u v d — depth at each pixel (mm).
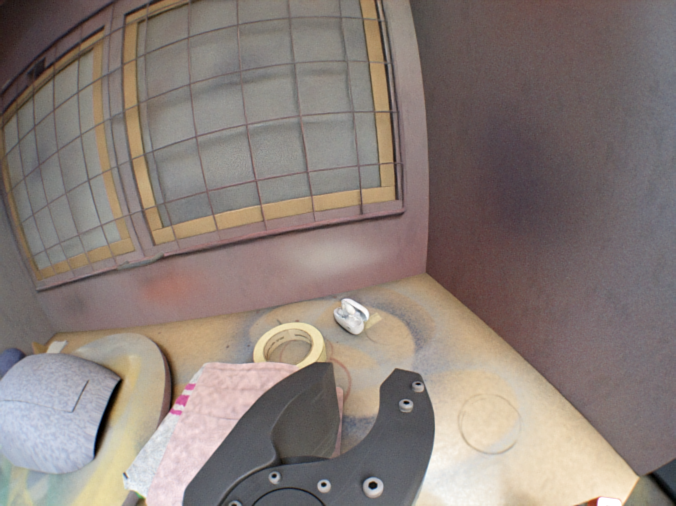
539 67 123
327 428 106
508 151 210
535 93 143
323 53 278
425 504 106
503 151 217
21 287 196
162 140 270
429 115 342
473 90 226
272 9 221
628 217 88
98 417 117
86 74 153
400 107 326
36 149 145
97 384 149
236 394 196
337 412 130
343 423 200
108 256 304
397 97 320
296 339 338
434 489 117
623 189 88
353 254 430
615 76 56
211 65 242
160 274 348
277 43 254
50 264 252
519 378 202
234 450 52
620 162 84
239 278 393
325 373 111
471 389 211
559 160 147
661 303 57
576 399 133
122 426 134
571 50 80
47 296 260
